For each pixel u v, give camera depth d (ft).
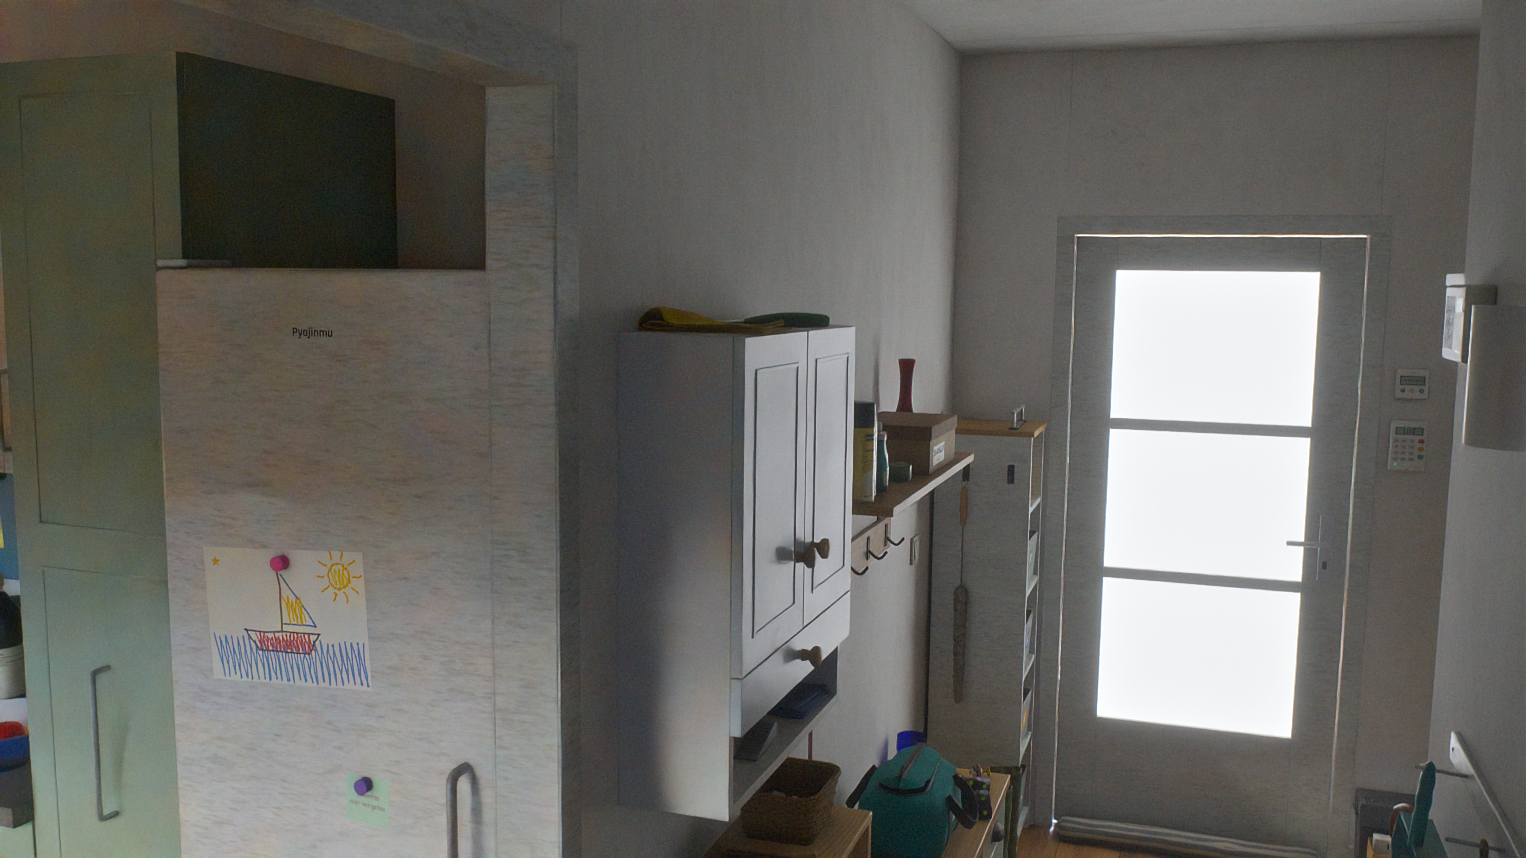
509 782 5.901
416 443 6.045
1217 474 13.636
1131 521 13.980
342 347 6.125
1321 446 13.217
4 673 8.378
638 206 6.317
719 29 7.209
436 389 5.978
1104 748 14.280
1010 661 13.303
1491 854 5.555
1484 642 5.936
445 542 6.050
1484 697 5.871
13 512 9.786
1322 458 13.226
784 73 8.314
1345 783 13.359
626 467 6.227
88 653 7.200
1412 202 12.613
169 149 6.644
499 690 5.866
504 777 5.907
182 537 6.571
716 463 6.071
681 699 6.263
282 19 4.152
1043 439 13.922
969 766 13.566
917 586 13.050
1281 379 13.328
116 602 7.090
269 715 6.507
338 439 6.188
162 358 6.491
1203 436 13.642
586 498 5.941
